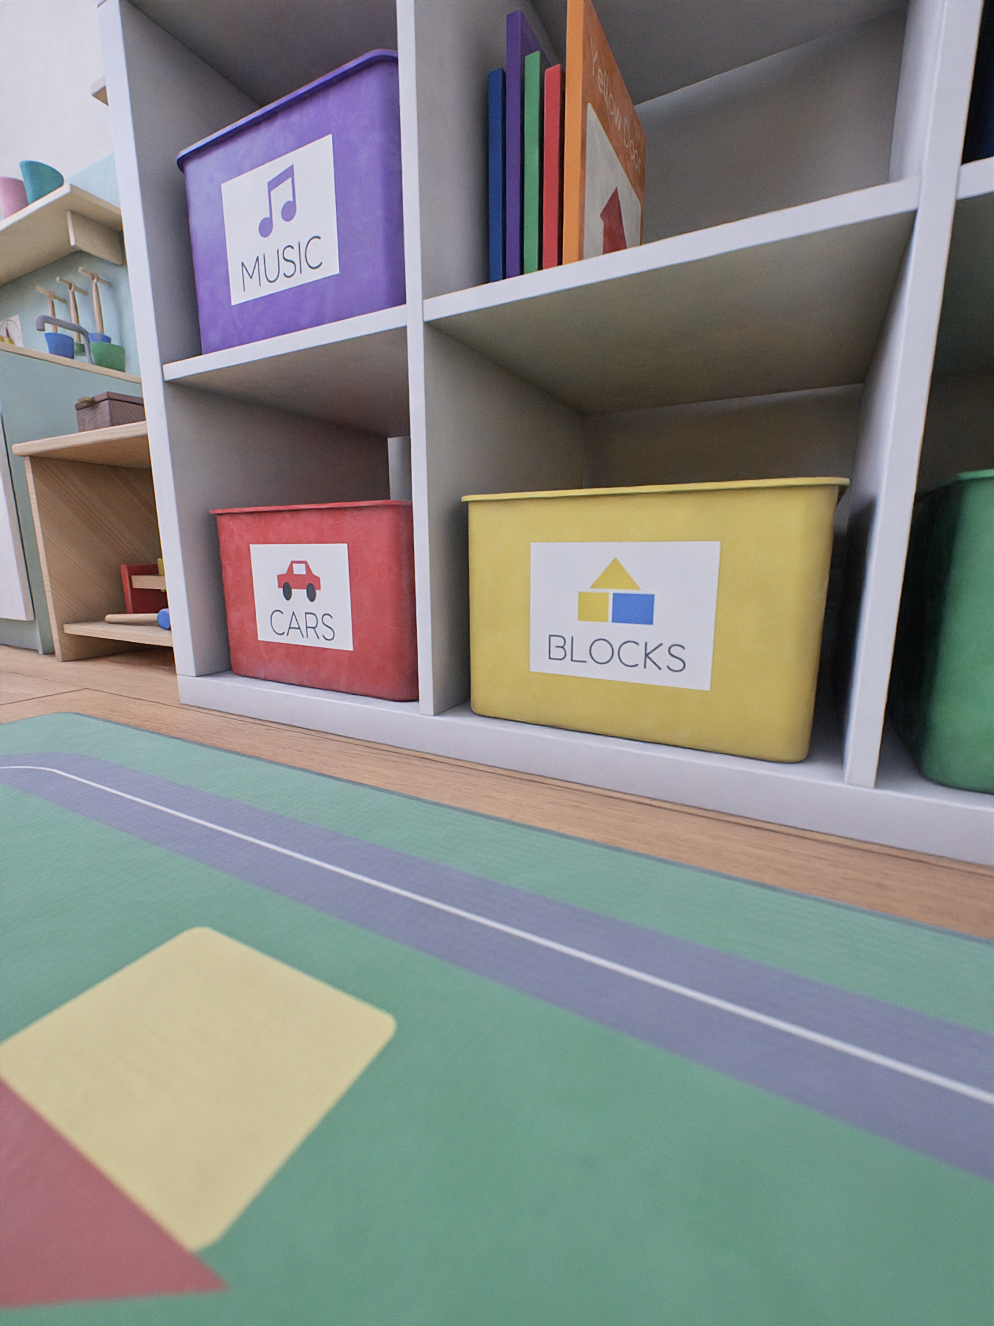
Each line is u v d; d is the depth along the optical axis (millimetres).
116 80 580
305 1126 187
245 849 360
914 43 451
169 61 606
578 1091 199
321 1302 144
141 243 605
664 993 243
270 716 643
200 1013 233
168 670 920
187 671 702
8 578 1033
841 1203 165
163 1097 197
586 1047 217
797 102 650
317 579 604
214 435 690
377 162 486
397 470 999
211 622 709
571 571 462
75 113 1230
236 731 613
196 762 507
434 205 466
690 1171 174
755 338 507
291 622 635
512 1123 188
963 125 298
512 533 481
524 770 495
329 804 423
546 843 367
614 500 436
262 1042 219
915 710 421
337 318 534
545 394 682
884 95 615
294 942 275
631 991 244
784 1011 234
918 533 473
